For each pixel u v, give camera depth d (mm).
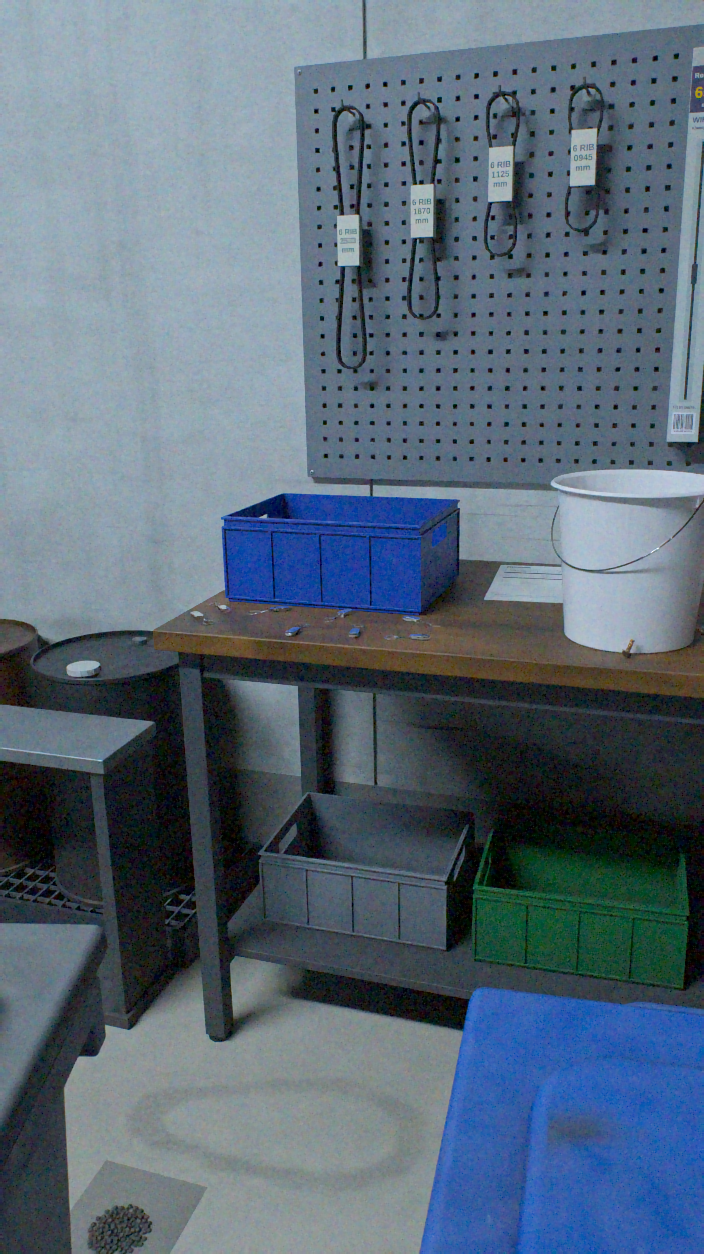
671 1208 469
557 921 1947
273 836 2180
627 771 2351
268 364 2350
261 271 2294
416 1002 2216
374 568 1884
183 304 2374
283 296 2294
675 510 1557
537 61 1983
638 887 2194
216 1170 1785
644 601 1608
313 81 2125
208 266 2330
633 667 1579
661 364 2066
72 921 2419
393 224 2155
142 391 2470
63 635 2746
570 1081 549
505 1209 500
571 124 1958
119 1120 1902
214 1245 1639
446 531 2028
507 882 2274
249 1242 1643
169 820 2408
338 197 2123
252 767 2673
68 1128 1885
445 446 2253
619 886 2205
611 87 1973
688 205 1920
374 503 2154
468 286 2142
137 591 2633
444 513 1999
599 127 1941
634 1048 609
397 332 2216
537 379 2151
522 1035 622
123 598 2653
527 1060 601
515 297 2118
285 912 2142
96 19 2252
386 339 2228
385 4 2059
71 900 2450
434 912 2034
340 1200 1718
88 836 2364
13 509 2684
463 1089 580
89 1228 1670
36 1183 660
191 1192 1739
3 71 2354
